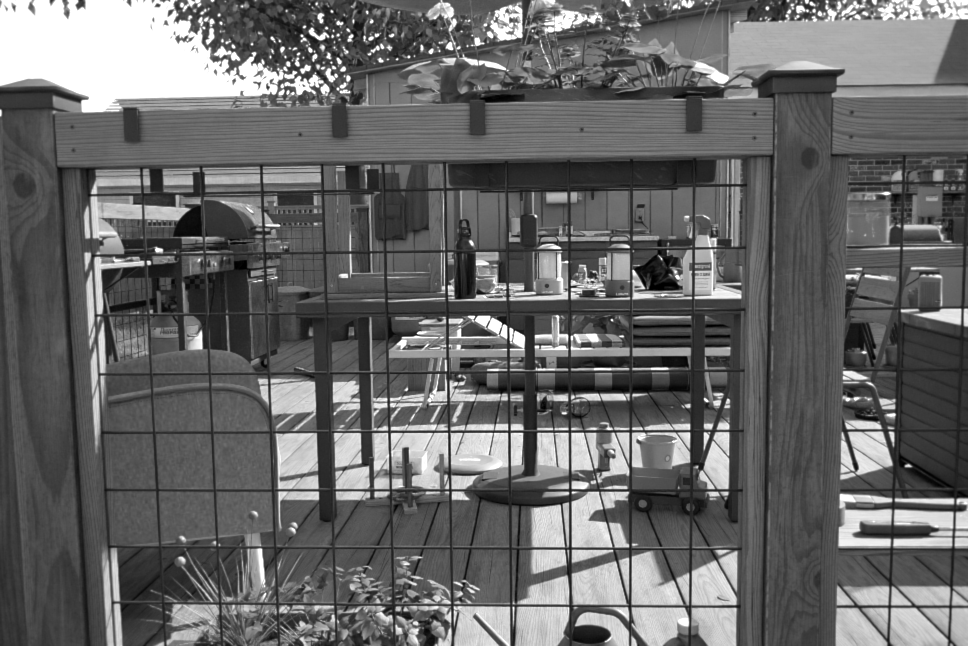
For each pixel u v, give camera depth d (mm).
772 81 1437
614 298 2977
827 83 1431
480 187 1579
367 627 1721
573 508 3206
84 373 1552
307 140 1482
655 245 7988
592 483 3520
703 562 2668
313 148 1483
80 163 1503
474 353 4888
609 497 3336
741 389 1548
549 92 1555
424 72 1634
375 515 3159
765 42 13503
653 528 3010
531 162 1547
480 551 2787
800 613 1522
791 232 1461
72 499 1559
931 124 1436
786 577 1517
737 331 2958
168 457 2175
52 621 1583
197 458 2198
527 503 3237
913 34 13644
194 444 2184
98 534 1580
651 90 1547
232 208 6012
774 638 1528
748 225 1488
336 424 4681
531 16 1578
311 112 1478
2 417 1603
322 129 1480
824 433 1506
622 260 3006
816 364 1480
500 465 3749
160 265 4886
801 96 1439
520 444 4185
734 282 6508
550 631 2220
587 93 1553
